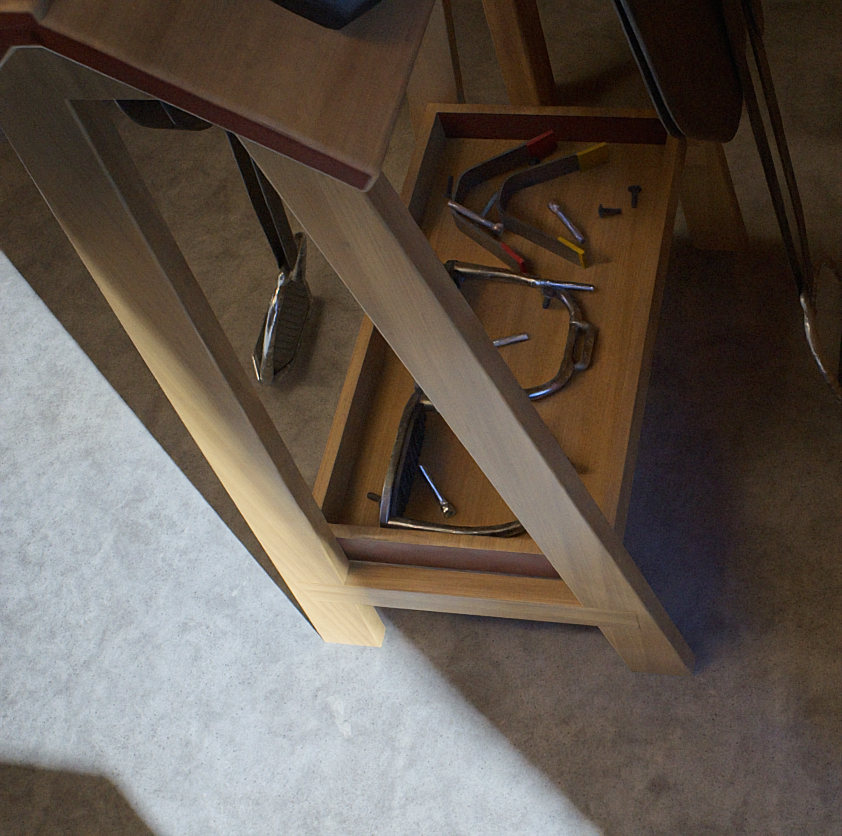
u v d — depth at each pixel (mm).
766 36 1448
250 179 1033
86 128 490
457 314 602
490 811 1055
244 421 723
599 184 1130
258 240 1362
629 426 967
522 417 689
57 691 1133
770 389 1225
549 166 1121
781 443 1196
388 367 1054
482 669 1114
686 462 1194
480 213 1117
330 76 446
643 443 1207
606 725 1082
